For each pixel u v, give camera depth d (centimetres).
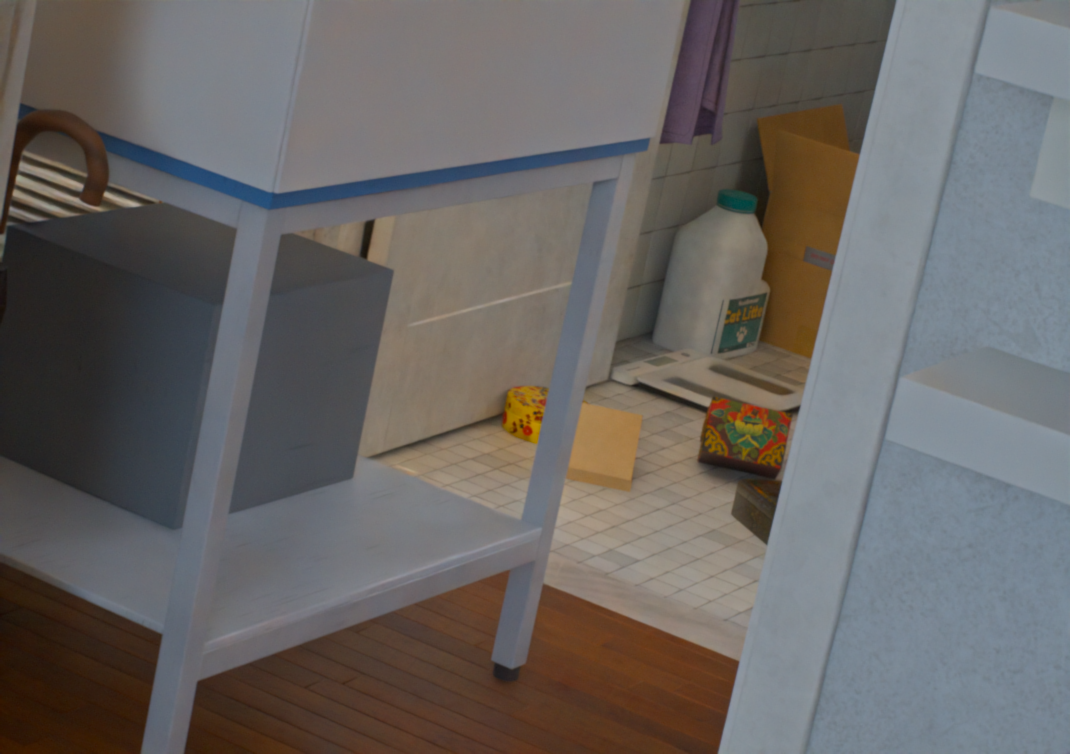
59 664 412.9
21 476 409.7
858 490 254.3
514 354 551.9
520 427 546.6
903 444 234.6
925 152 247.3
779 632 259.6
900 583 255.2
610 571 491.4
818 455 255.6
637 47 408.7
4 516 394.6
